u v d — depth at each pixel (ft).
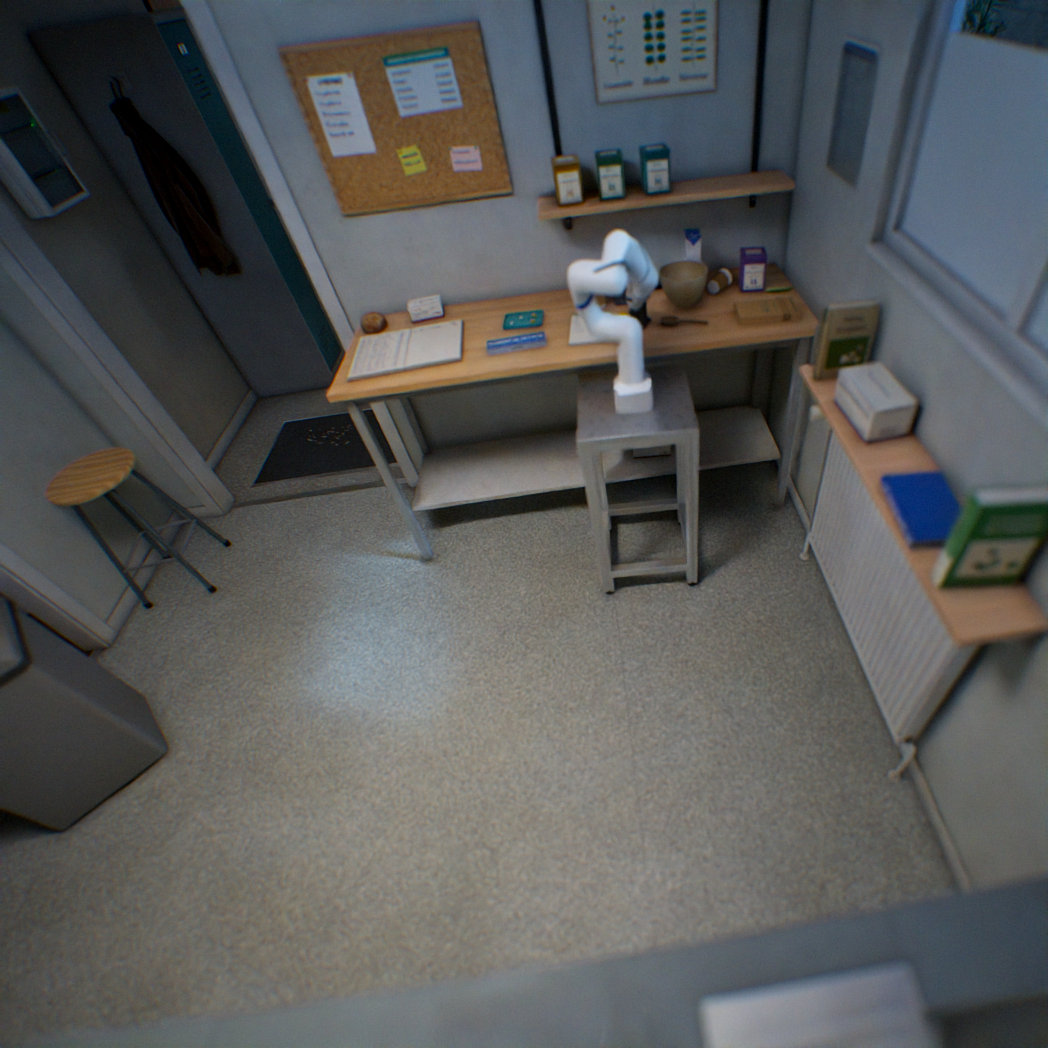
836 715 6.243
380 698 6.795
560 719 6.458
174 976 4.997
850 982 2.377
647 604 7.454
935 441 4.599
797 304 6.666
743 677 6.645
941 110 4.179
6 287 6.472
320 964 4.999
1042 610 3.619
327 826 5.819
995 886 2.582
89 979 5.015
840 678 6.538
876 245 5.129
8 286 6.468
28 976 5.056
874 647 5.645
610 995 2.424
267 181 6.081
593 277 4.898
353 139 5.913
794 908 5.047
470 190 6.414
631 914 5.113
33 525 6.795
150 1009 4.839
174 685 7.112
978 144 3.848
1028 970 2.363
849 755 5.936
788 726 6.203
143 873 5.610
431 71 5.598
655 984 2.439
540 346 6.423
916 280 4.606
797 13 5.668
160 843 5.801
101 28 7.500
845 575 6.163
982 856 4.649
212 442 10.231
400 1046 2.350
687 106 6.138
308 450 10.304
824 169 5.915
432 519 8.840
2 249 6.162
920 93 4.289
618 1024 2.355
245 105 5.586
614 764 6.065
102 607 7.589
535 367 6.175
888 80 4.500
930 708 4.883
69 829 5.955
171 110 8.234
